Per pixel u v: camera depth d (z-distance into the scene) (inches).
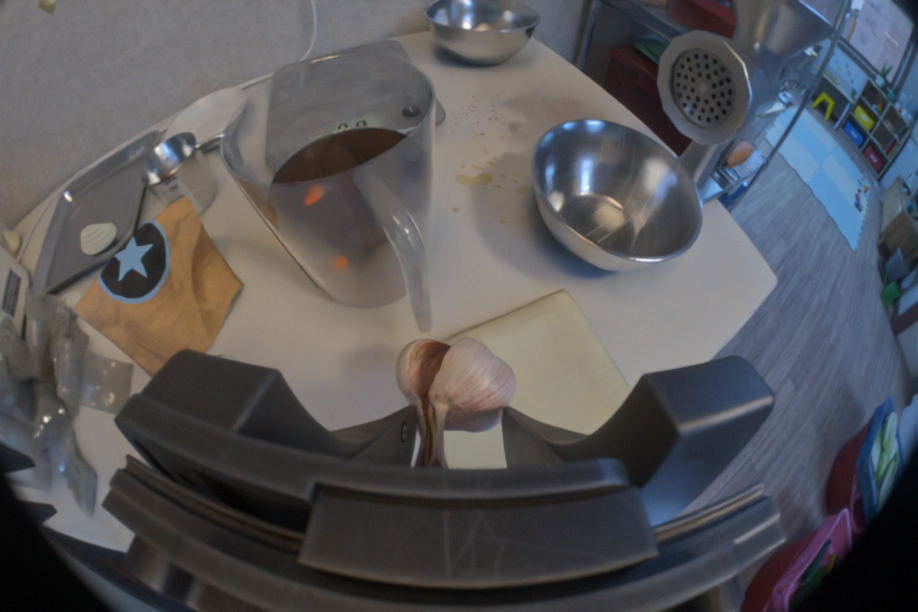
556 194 11.11
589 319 8.95
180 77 15.23
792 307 36.03
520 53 18.21
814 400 26.11
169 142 10.42
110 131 14.32
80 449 4.89
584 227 10.77
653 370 7.93
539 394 7.60
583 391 7.56
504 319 8.61
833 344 30.48
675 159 9.39
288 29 16.82
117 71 12.11
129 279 6.43
